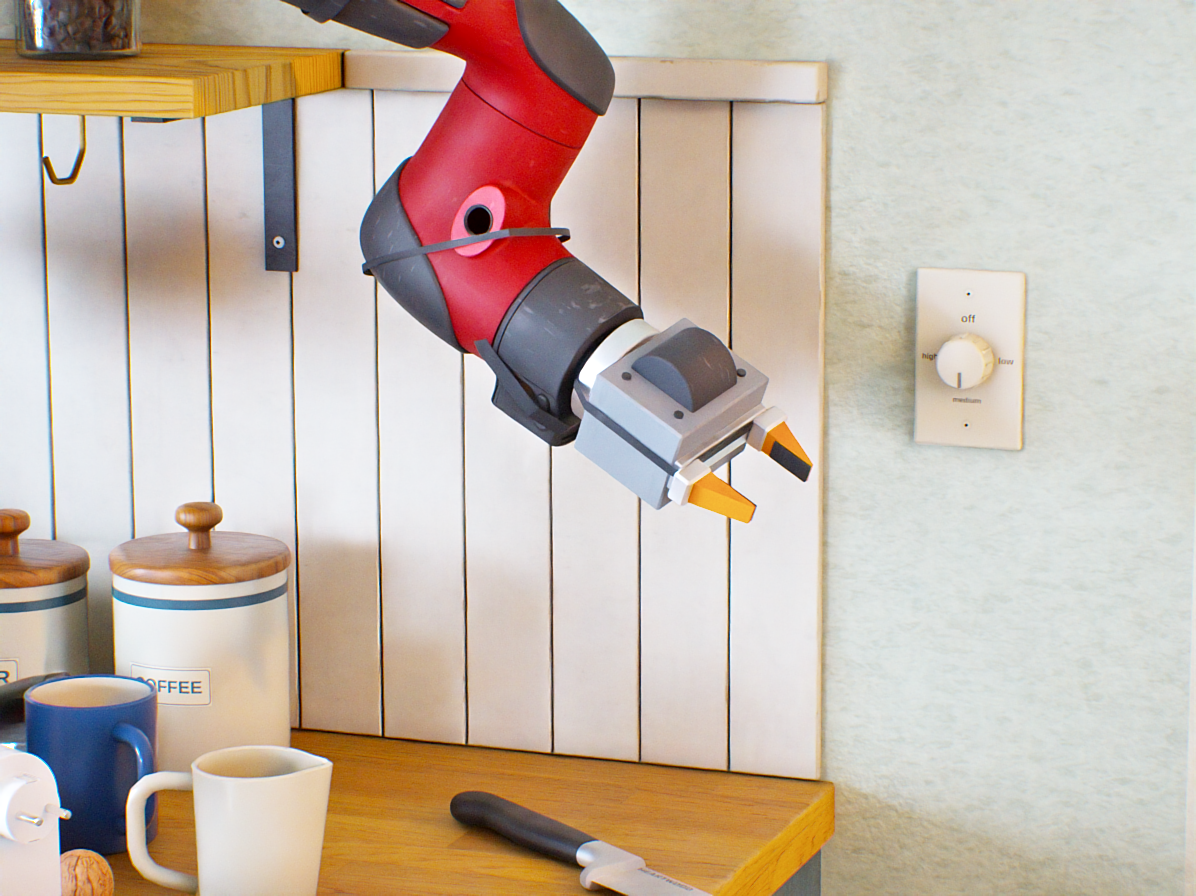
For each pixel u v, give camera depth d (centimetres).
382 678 245.4
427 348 239.3
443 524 241.2
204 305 244.6
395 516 242.4
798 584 232.9
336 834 224.1
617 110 231.4
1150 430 223.8
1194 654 225.3
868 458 230.7
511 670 241.3
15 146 247.6
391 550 242.9
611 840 222.6
